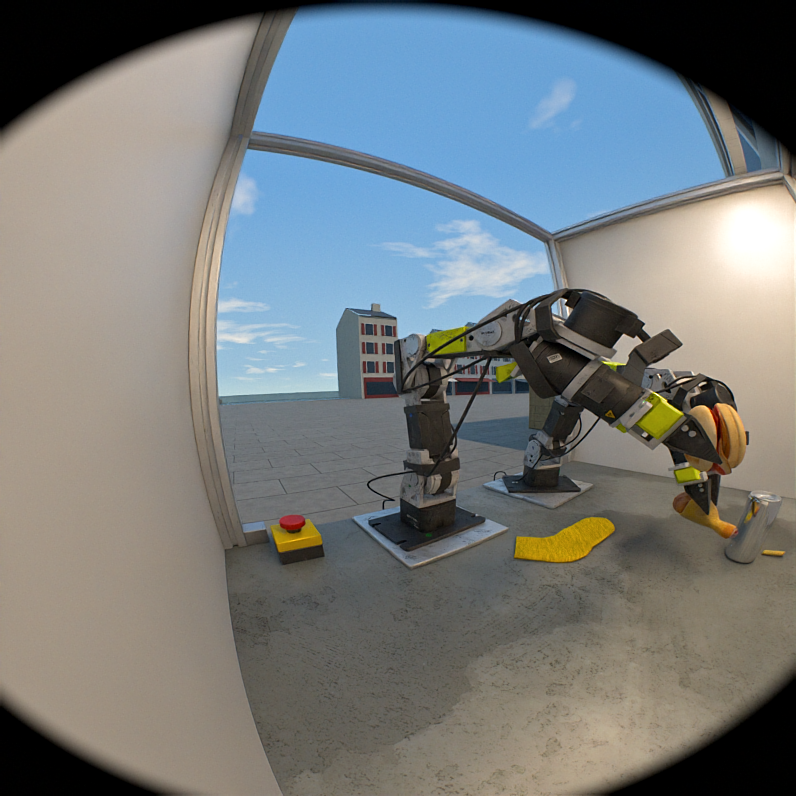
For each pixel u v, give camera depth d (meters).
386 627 0.247
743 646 0.086
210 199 0.324
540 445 0.619
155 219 0.135
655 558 0.291
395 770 0.068
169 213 0.160
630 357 0.212
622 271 0.634
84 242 0.065
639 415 0.160
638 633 0.168
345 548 0.435
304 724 0.112
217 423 0.395
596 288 0.727
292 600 0.293
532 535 0.436
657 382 0.315
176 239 0.208
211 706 0.077
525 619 0.237
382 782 0.057
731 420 0.143
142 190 0.095
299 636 0.228
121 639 0.056
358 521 0.524
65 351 0.071
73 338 0.075
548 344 0.244
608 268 0.669
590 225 0.633
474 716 0.118
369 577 0.351
